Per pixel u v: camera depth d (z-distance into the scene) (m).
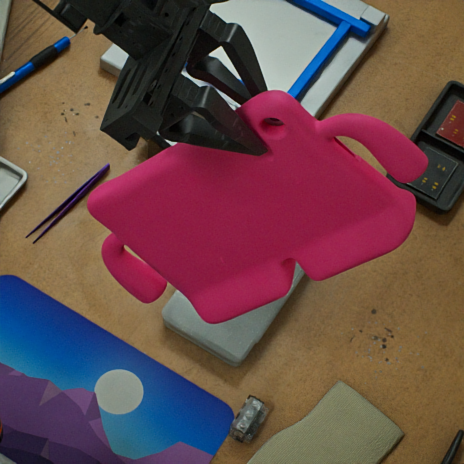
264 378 1.101
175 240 0.915
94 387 1.075
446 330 1.152
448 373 1.125
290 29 1.326
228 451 1.056
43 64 1.278
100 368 1.086
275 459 1.048
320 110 1.270
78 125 1.242
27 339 1.094
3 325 1.100
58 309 1.116
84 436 1.047
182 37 0.782
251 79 0.807
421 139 1.280
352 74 1.325
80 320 1.112
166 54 0.740
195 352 1.108
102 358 1.092
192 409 1.073
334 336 1.134
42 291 1.126
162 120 0.782
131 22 0.748
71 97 1.262
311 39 1.321
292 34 1.322
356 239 0.867
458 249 1.207
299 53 1.307
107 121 0.749
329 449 1.058
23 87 1.263
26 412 1.054
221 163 0.838
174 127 0.793
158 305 1.132
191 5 0.705
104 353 1.095
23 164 1.206
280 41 1.314
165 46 0.743
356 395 1.090
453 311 1.165
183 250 0.923
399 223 0.846
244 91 0.827
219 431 1.064
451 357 1.135
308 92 1.279
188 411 1.072
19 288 1.124
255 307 0.940
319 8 1.334
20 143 1.221
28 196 1.185
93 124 1.245
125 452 1.043
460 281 1.186
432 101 1.316
